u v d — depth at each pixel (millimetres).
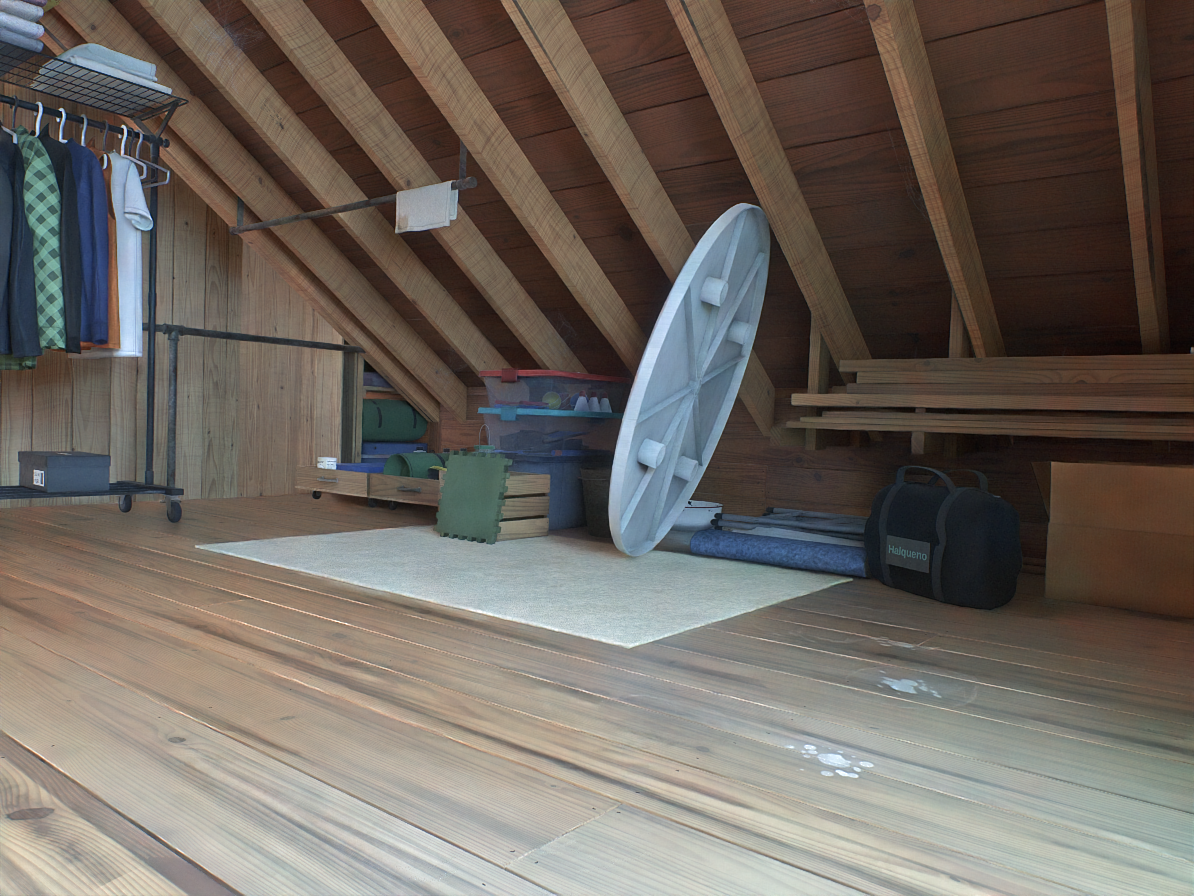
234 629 1652
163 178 4782
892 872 827
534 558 2604
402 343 4471
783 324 3307
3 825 855
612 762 1071
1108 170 2269
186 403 4948
